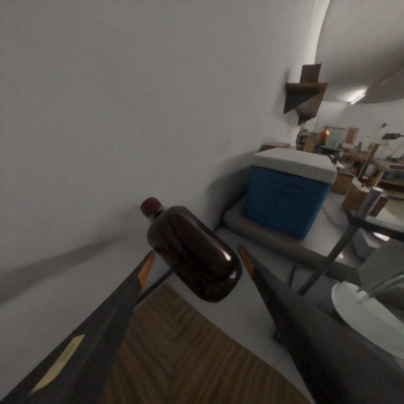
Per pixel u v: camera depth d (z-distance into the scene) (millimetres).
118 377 150
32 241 107
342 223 414
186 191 287
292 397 141
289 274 314
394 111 3128
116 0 97
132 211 199
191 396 140
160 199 237
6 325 108
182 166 253
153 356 177
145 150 184
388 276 123
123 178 172
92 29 92
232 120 339
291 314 56
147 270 115
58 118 98
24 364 130
